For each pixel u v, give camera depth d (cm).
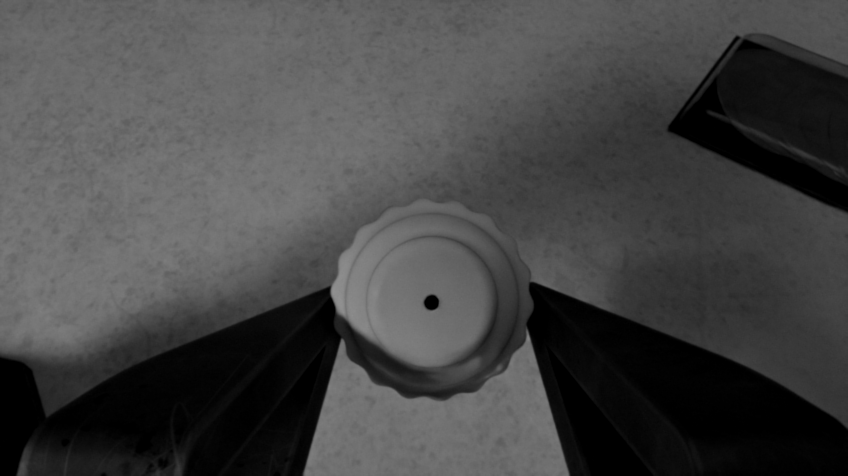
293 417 11.7
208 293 33.2
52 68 43.7
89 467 7.0
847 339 32.3
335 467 28.0
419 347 11.3
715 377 8.5
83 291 33.1
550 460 28.4
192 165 38.6
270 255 34.7
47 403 29.5
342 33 46.6
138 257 34.5
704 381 8.4
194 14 47.7
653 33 47.3
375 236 12.2
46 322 32.0
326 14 48.0
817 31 47.8
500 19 48.0
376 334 11.5
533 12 48.6
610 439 11.2
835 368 31.3
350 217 36.4
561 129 41.0
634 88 43.6
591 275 34.3
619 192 37.9
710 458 6.9
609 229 36.2
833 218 37.0
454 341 11.3
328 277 33.9
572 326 11.0
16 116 40.8
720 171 39.1
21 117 40.8
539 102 42.5
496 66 44.7
